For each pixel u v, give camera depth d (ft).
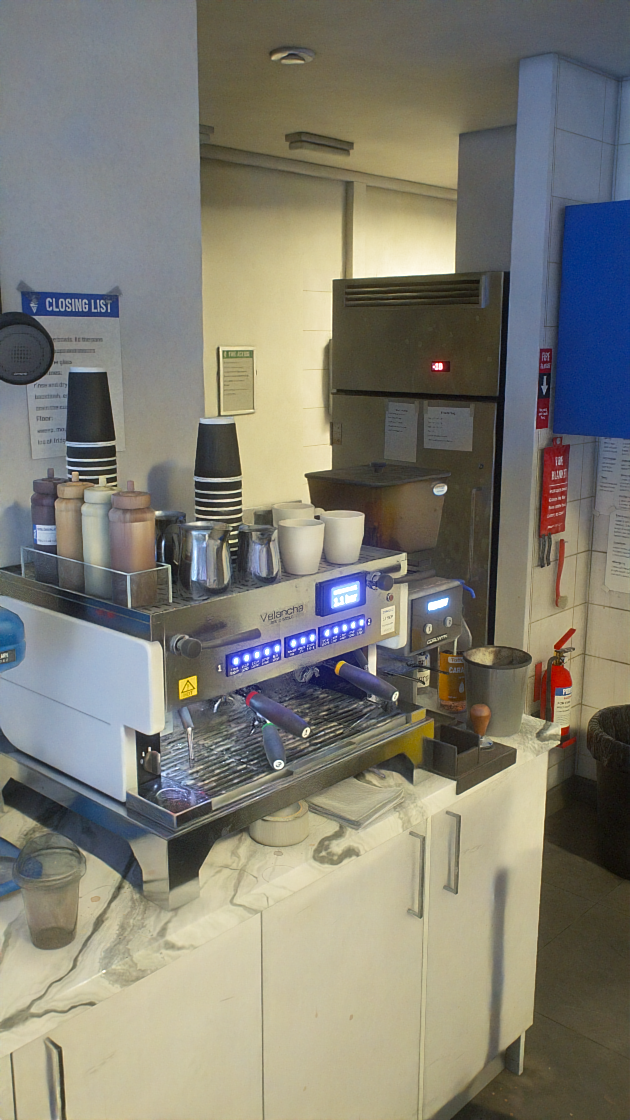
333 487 13.084
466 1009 7.120
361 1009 6.154
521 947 7.598
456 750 6.412
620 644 12.133
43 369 5.573
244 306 16.053
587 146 10.779
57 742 5.550
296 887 5.405
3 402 5.874
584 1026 8.634
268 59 10.337
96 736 5.270
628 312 10.250
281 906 5.440
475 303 11.198
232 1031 5.301
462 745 6.695
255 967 5.359
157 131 6.367
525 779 7.240
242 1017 5.343
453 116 12.962
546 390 10.912
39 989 4.369
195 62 6.500
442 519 11.976
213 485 5.866
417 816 6.163
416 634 6.610
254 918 5.292
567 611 12.053
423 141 14.608
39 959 4.580
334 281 12.535
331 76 11.000
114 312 6.334
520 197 10.541
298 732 5.162
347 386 12.665
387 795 6.103
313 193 16.789
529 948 7.699
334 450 12.969
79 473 5.771
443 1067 7.006
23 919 4.895
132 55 6.151
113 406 6.431
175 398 6.798
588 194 10.945
